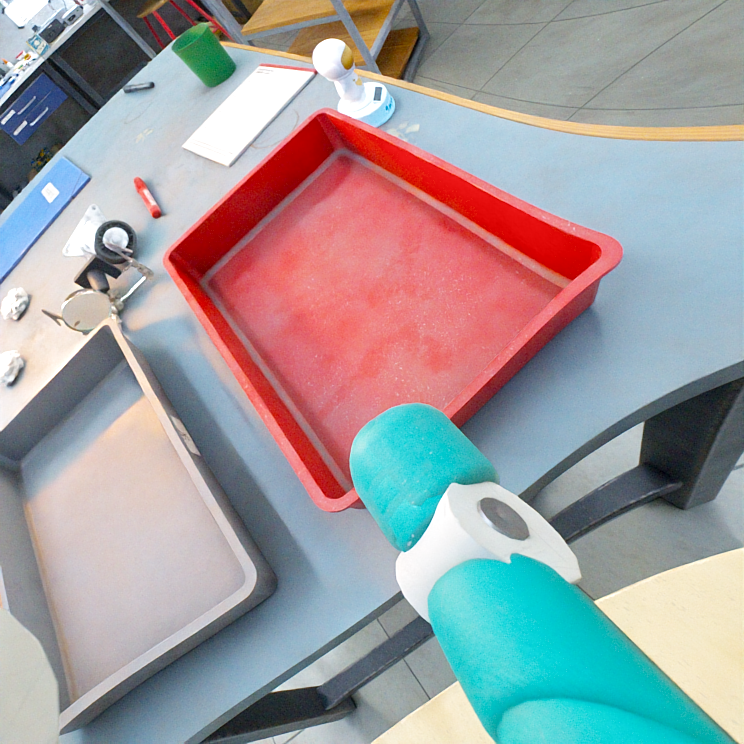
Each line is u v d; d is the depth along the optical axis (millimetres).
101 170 990
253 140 692
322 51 501
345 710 742
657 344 260
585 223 319
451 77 1515
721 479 601
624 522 708
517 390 295
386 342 392
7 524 520
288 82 712
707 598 191
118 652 376
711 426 459
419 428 70
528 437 275
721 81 991
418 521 60
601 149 341
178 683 330
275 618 318
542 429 272
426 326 373
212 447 456
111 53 3141
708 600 191
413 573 58
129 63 3216
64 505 533
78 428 593
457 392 325
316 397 410
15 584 446
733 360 244
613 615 197
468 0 1667
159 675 343
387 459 70
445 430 68
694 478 576
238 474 420
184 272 572
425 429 69
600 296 289
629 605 197
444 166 372
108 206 876
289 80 713
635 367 260
